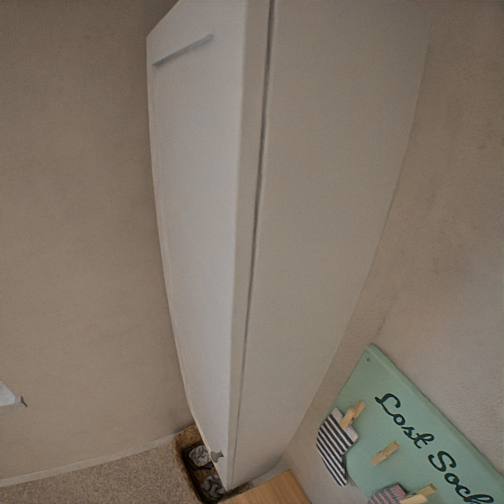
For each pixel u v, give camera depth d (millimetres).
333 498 532
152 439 1462
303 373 431
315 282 301
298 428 634
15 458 1022
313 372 450
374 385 351
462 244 225
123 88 547
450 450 239
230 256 237
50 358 834
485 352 214
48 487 1165
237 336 292
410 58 196
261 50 148
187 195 351
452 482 233
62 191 604
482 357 217
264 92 170
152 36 348
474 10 145
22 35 382
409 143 253
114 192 672
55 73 458
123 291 843
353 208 265
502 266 191
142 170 678
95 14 427
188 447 1517
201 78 229
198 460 1377
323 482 564
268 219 223
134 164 659
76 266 723
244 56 147
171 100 336
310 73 169
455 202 223
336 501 521
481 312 215
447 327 253
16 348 747
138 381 1108
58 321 780
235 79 161
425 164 243
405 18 170
